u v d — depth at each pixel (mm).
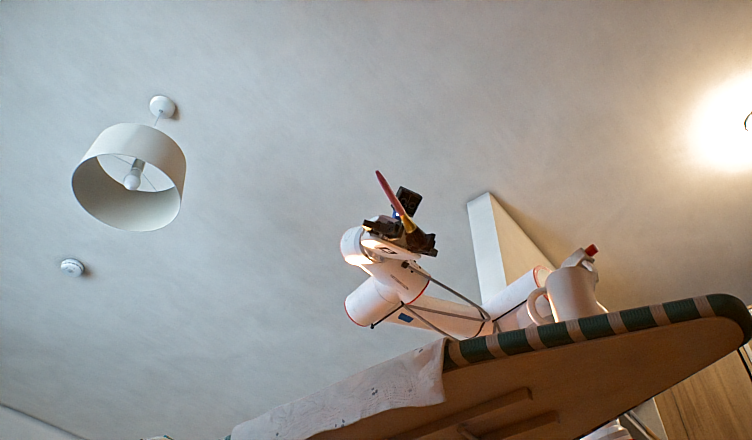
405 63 2510
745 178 2951
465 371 877
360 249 1195
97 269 3346
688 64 2527
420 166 2879
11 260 3290
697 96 2633
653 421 2730
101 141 2208
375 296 1312
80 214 3066
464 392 916
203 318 3652
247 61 2497
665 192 3007
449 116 2690
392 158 2845
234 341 3814
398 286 1280
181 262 3315
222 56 2480
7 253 3253
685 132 2762
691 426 2964
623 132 2758
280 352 3900
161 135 2291
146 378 4089
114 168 2869
